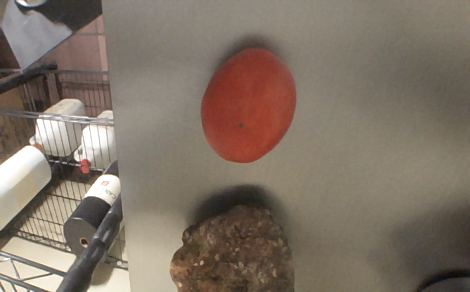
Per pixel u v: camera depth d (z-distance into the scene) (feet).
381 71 0.490
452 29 0.431
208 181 0.753
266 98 0.447
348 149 0.578
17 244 3.419
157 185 0.829
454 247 0.604
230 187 0.737
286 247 0.668
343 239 0.694
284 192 0.686
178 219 0.872
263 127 0.473
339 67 0.510
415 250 0.640
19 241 3.458
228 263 0.740
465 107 0.474
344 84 0.521
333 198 0.647
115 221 1.180
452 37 0.435
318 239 0.721
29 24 1.290
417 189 0.570
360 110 0.533
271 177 0.677
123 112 0.737
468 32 0.426
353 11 0.462
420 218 0.598
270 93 0.444
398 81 0.489
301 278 0.812
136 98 0.700
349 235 0.682
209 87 0.508
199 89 0.628
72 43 3.639
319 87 0.539
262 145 0.494
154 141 0.749
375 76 0.497
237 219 0.705
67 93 4.102
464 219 0.567
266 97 0.446
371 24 0.462
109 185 1.862
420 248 0.633
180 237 0.912
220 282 0.767
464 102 0.471
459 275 0.633
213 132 0.520
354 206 0.638
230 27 0.541
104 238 1.097
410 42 0.456
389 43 0.467
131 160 0.815
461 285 0.609
